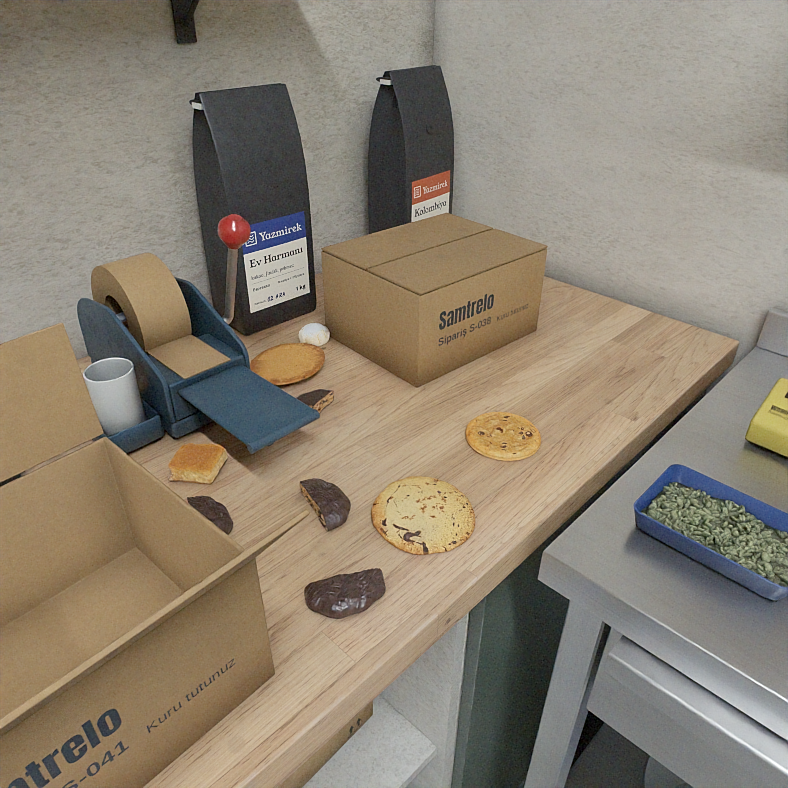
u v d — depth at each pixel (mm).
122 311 812
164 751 423
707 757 571
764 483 684
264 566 584
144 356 700
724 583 570
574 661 672
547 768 789
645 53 906
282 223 914
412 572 580
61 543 533
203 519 451
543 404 809
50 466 500
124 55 789
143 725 398
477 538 615
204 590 340
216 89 893
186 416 727
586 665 661
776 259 892
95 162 815
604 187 1030
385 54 1081
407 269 826
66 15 726
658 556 597
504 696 872
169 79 841
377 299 834
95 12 747
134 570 572
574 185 1066
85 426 516
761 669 497
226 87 902
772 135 836
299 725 459
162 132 862
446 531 610
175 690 409
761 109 833
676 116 911
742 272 931
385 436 751
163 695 402
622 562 591
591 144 1017
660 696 536
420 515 624
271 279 939
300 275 975
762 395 831
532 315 953
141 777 415
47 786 354
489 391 834
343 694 480
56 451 502
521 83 1060
